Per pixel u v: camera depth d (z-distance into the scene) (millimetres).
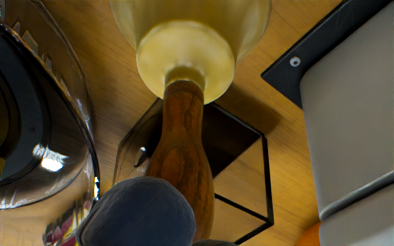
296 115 272
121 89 248
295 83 244
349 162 184
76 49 222
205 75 171
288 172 326
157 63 168
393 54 184
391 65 183
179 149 137
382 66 187
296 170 324
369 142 178
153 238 63
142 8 172
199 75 167
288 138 291
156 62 168
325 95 211
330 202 185
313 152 206
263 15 201
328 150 196
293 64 230
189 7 162
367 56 196
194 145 143
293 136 290
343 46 213
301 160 313
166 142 142
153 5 166
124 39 218
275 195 353
